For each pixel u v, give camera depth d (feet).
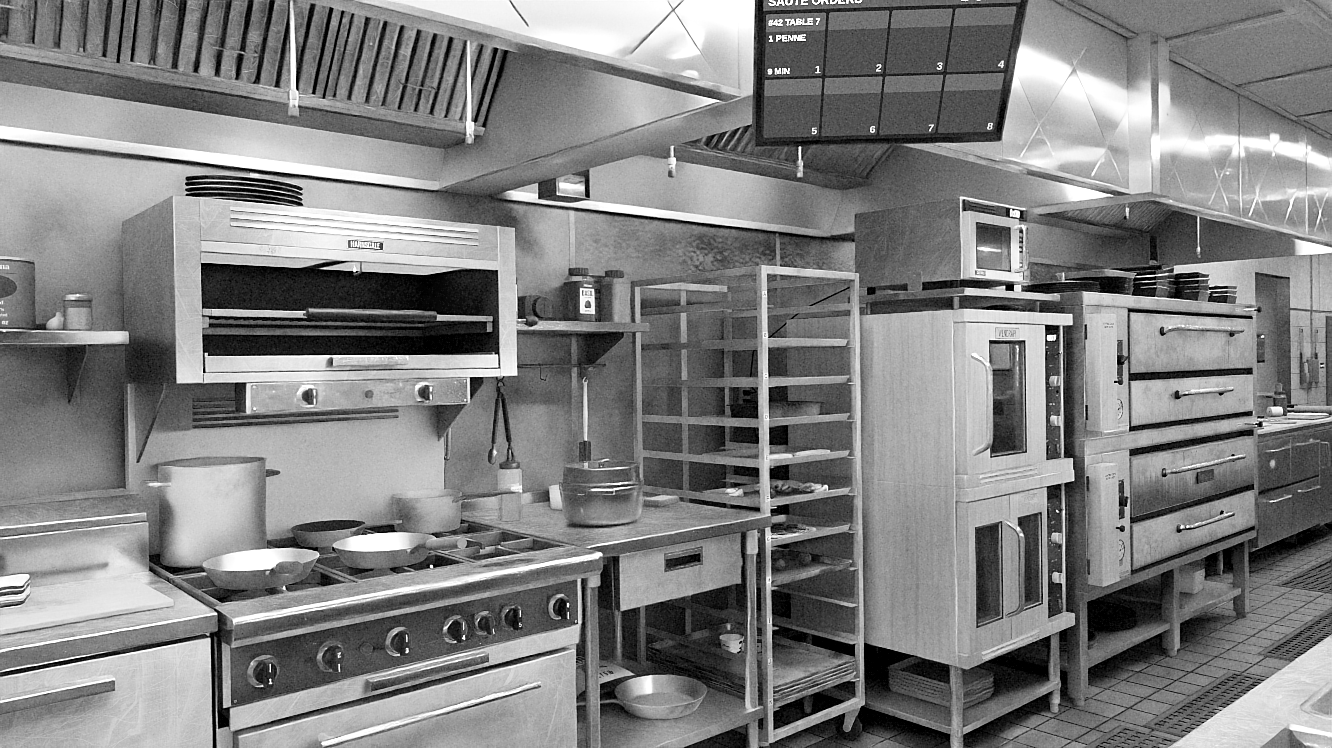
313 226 7.745
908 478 11.096
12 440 7.933
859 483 11.384
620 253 12.233
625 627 12.262
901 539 11.183
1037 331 11.585
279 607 6.389
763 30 5.591
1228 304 15.706
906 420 11.103
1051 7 10.216
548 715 8.056
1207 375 15.338
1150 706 12.486
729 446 12.958
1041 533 11.617
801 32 5.593
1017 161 9.681
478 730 7.611
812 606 12.218
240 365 7.365
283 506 9.043
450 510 9.206
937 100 5.830
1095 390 12.194
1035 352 11.551
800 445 12.322
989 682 11.683
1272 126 14.998
